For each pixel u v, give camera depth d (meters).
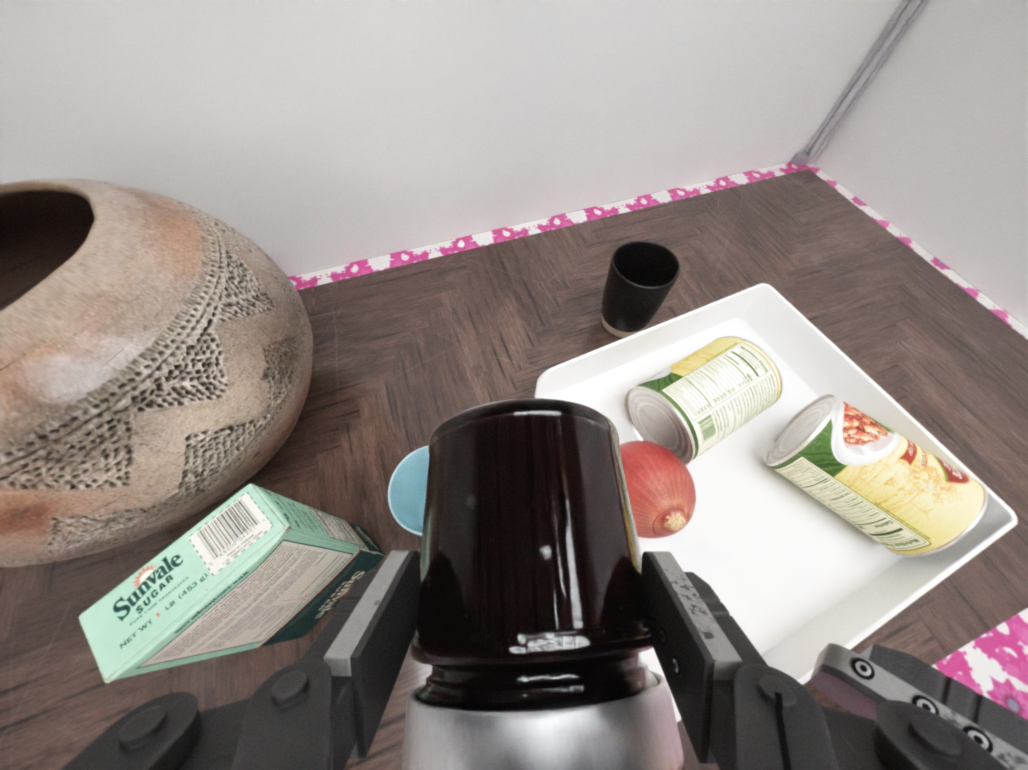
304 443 0.405
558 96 0.454
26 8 0.273
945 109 0.515
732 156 0.634
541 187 0.552
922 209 0.568
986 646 0.324
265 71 0.345
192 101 0.345
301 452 0.400
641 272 0.454
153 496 0.231
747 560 0.287
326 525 0.265
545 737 0.074
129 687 0.300
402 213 0.509
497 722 0.076
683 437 0.278
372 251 0.542
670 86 0.493
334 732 0.062
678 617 0.078
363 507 0.372
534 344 0.475
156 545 0.352
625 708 0.080
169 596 0.182
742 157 0.644
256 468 0.304
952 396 0.447
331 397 0.433
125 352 0.207
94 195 0.241
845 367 0.327
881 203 0.614
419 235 0.547
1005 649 0.323
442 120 0.431
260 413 0.268
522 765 0.072
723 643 0.070
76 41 0.293
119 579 0.338
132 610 0.178
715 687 0.066
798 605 0.273
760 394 0.288
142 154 0.363
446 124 0.436
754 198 0.635
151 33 0.303
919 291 0.533
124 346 0.207
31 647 0.312
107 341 0.203
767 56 0.506
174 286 0.230
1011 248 0.496
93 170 0.360
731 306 0.375
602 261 0.553
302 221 0.471
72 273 0.204
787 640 0.260
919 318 0.507
